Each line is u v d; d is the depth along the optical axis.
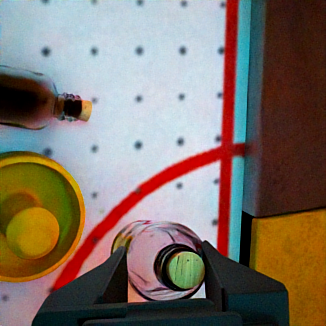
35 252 0.398
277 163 0.520
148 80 0.475
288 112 0.514
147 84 0.475
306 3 0.500
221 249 0.540
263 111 0.504
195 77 0.493
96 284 0.222
